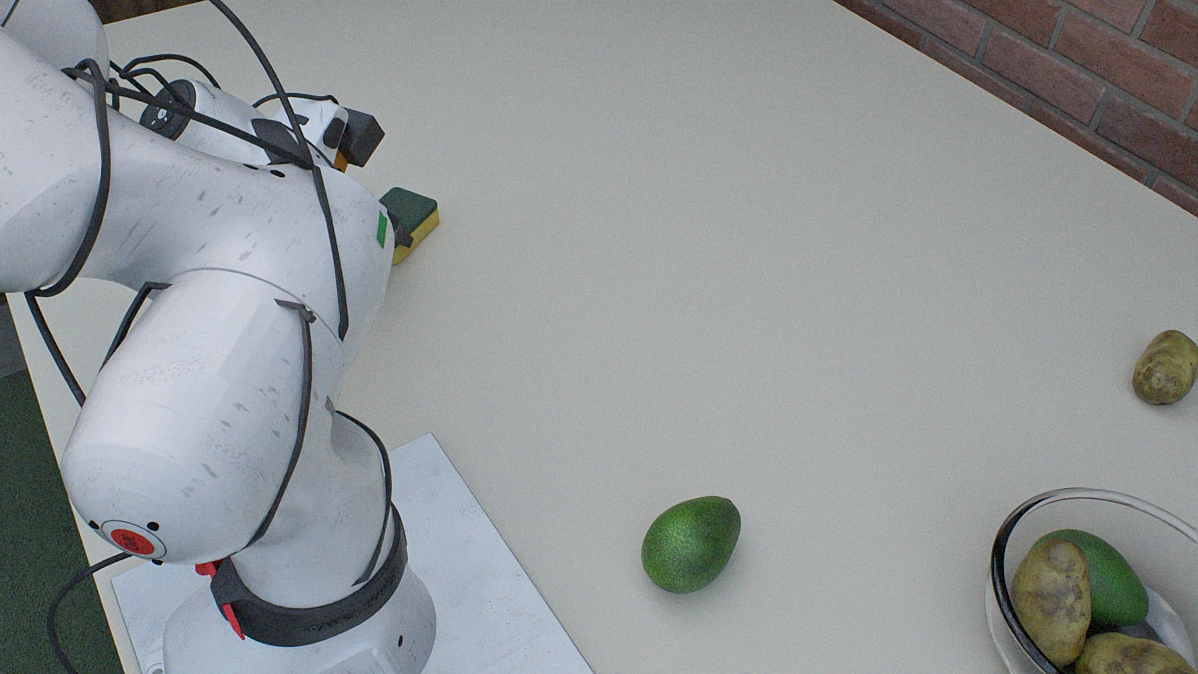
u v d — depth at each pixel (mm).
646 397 954
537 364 981
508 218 1148
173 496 416
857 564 826
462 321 1021
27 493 1760
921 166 1258
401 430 913
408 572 711
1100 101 1362
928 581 816
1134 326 1053
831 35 1507
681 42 1472
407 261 1087
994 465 908
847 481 889
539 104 1331
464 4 1537
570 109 1325
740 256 1114
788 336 1022
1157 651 692
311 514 528
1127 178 1257
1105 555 756
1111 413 960
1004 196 1217
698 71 1411
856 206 1190
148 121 776
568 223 1146
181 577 783
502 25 1491
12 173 414
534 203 1171
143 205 461
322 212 525
